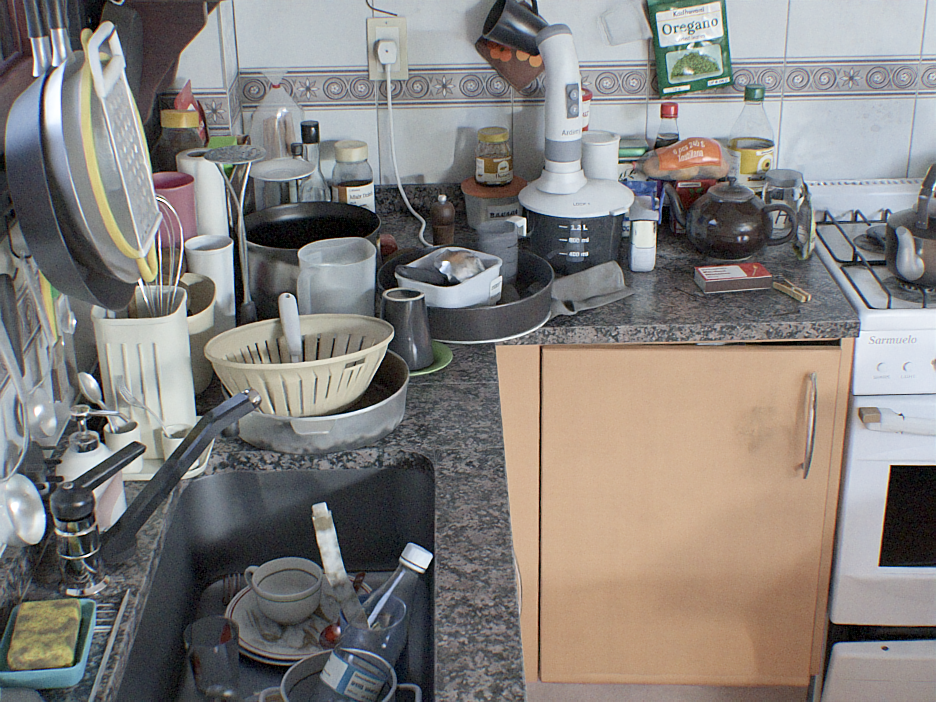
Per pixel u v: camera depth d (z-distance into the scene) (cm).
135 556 167.8
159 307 190.4
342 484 192.8
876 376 234.4
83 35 141.2
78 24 195.5
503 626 154.2
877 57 268.2
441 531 171.8
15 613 153.7
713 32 261.5
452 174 275.8
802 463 235.7
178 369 184.3
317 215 240.8
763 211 247.8
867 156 276.1
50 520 172.6
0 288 152.3
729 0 263.3
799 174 257.5
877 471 240.0
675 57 263.0
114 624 155.6
